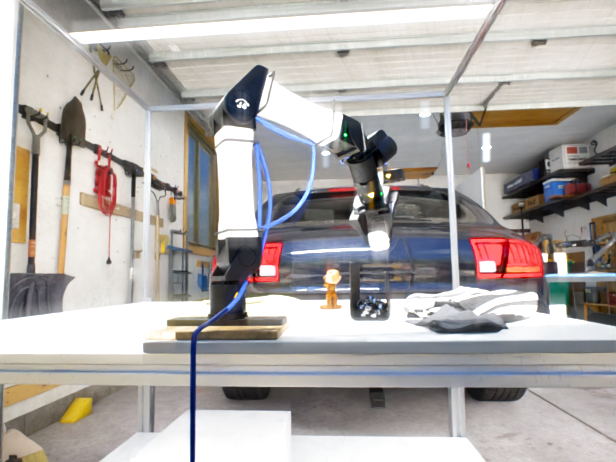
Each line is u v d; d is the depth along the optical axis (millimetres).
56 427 2292
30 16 2237
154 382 601
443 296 1024
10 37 1408
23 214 2134
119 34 1219
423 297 1076
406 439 1464
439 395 2794
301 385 583
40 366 630
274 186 9295
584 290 6760
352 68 2767
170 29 1205
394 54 2594
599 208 6384
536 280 2000
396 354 576
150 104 3687
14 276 1945
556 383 554
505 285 1946
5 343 616
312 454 1354
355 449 1387
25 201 2150
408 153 7340
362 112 3525
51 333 704
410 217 2212
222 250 718
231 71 2783
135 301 3340
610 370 560
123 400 2794
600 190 5748
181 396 2873
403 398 2742
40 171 2291
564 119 5744
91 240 2758
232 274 673
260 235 2219
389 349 567
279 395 2866
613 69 2806
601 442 1963
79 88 2658
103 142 2925
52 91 2402
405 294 1900
